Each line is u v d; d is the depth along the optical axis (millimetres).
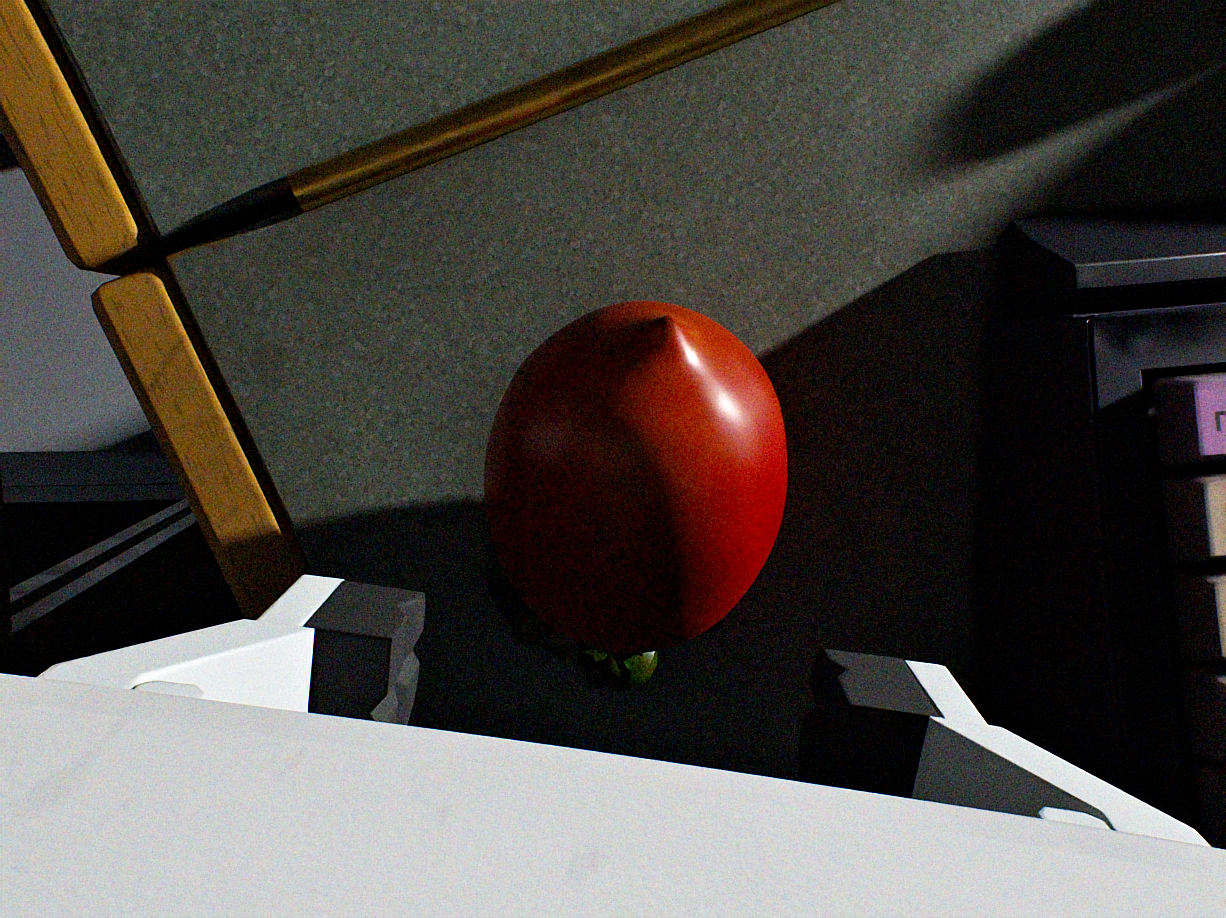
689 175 207
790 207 210
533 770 64
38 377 825
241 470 204
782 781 69
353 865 53
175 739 62
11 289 814
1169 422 191
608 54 198
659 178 206
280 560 207
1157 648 192
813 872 58
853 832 62
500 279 205
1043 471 204
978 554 226
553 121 202
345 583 114
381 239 201
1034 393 204
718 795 64
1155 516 199
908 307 216
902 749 102
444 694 215
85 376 830
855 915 55
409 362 205
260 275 199
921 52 210
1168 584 198
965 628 228
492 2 198
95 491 950
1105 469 192
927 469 222
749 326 213
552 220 205
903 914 55
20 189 806
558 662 217
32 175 193
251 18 193
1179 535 191
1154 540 193
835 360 216
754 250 211
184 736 62
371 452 206
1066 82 214
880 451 220
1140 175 219
